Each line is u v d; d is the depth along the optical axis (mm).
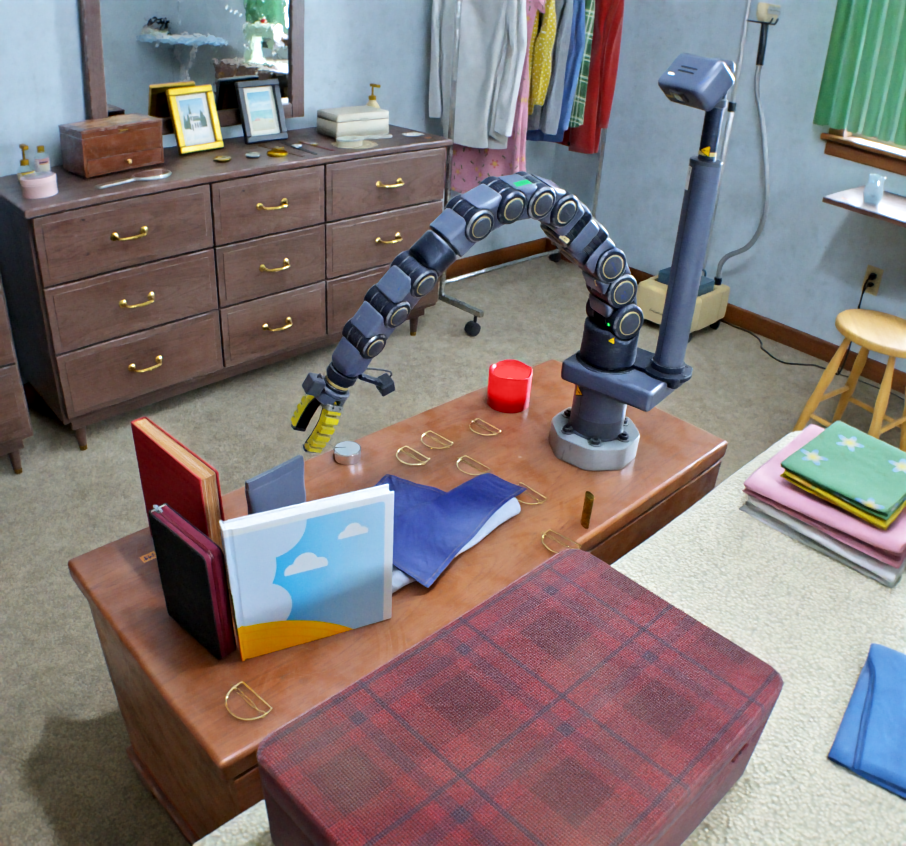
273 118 2637
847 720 901
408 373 2932
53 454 2338
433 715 727
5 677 1591
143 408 2611
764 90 3071
